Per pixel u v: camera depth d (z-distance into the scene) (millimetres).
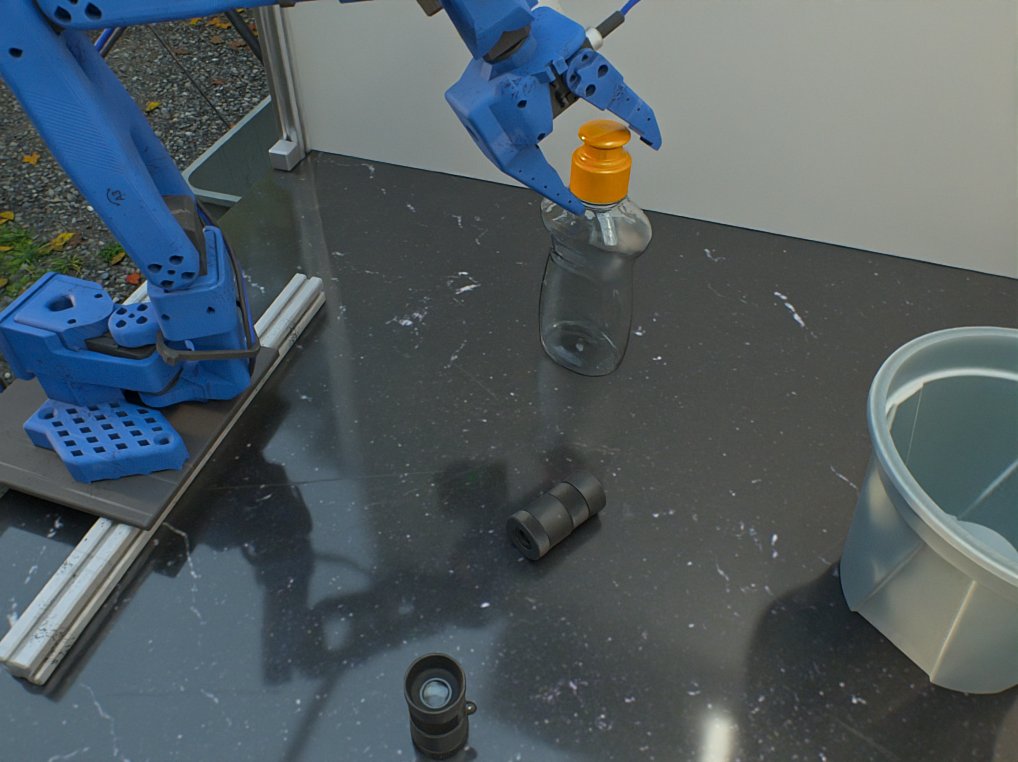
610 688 365
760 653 378
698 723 354
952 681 359
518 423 480
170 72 2586
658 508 437
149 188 322
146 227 328
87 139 299
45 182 2098
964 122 525
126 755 340
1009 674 341
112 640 377
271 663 371
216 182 1146
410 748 345
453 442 469
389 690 363
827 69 529
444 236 616
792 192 597
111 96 319
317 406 487
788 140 571
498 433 474
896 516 327
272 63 636
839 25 509
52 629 360
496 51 343
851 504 441
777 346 532
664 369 515
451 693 322
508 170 379
